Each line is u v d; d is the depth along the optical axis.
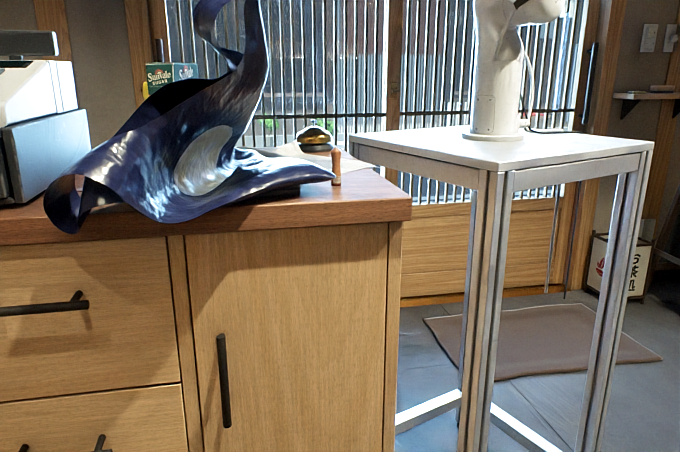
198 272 0.686
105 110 1.968
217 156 0.810
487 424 0.962
